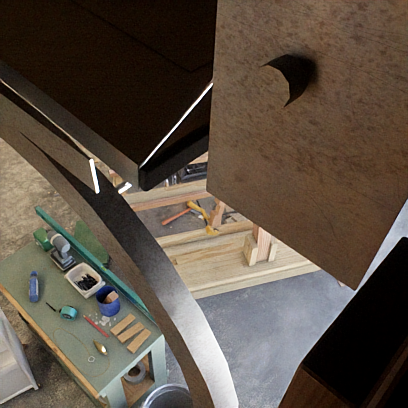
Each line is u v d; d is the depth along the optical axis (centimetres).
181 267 268.3
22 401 254.5
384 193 24.0
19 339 269.4
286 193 29.6
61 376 265.0
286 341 284.5
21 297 216.4
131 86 59.2
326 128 24.4
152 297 52.1
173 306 51.9
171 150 52.3
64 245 211.4
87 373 191.7
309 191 27.9
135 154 50.8
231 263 271.4
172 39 67.1
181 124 54.9
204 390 57.6
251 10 23.6
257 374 269.2
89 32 67.3
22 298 216.1
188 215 356.8
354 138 23.4
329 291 311.3
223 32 25.8
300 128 25.7
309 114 24.7
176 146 52.8
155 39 66.7
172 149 52.4
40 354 274.0
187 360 55.8
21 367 230.0
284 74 22.4
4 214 351.9
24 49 62.9
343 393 24.5
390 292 29.1
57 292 218.9
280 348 281.1
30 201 362.4
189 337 53.0
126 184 55.3
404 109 20.6
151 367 231.7
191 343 53.2
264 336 286.5
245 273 266.6
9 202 361.0
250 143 29.4
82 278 224.5
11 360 230.2
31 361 270.8
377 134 22.3
